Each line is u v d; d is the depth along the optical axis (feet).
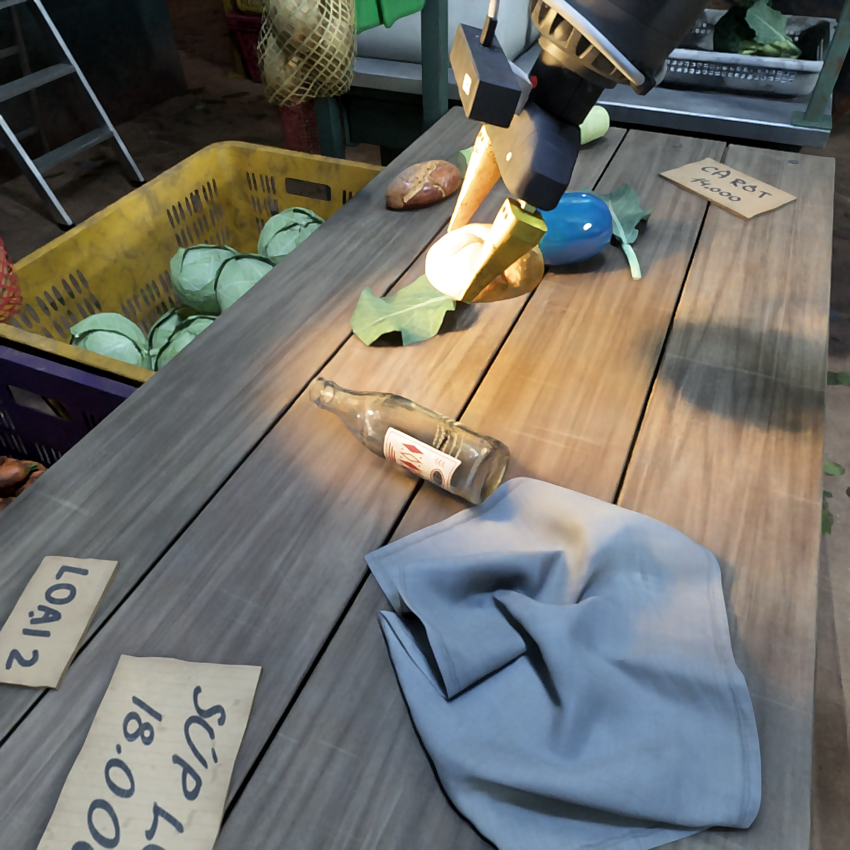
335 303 2.489
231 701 1.417
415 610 1.439
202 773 1.317
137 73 10.919
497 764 1.244
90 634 1.556
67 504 1.830
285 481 1.871
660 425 1.993
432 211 2.985
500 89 1.372
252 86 12.051
